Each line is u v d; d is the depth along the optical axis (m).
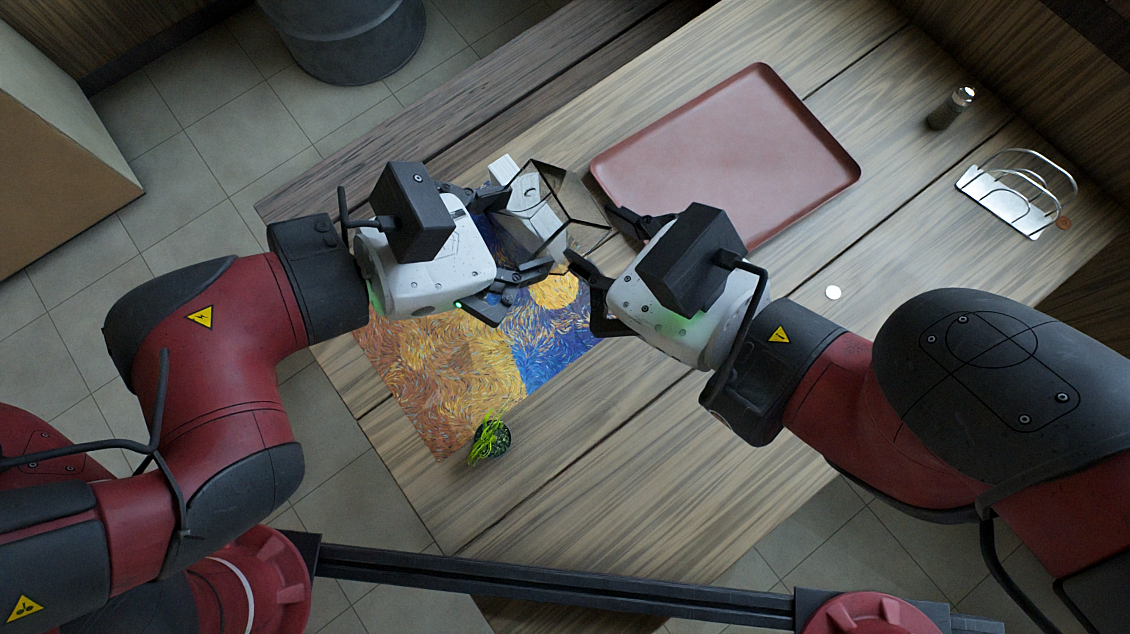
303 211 1.345
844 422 0.378
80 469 0.529
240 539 0.818
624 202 1.001
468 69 1.438
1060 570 0.229
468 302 0.535
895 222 0.984
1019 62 1.001
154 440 0.368
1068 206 0.985
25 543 0.301
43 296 1.752
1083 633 1.455
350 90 1.922
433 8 2.003
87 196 1.645
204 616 0.584
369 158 1.378
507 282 0.550
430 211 0.448
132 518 0.336
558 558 0.855
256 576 0.758
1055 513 0.226
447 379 0.928
